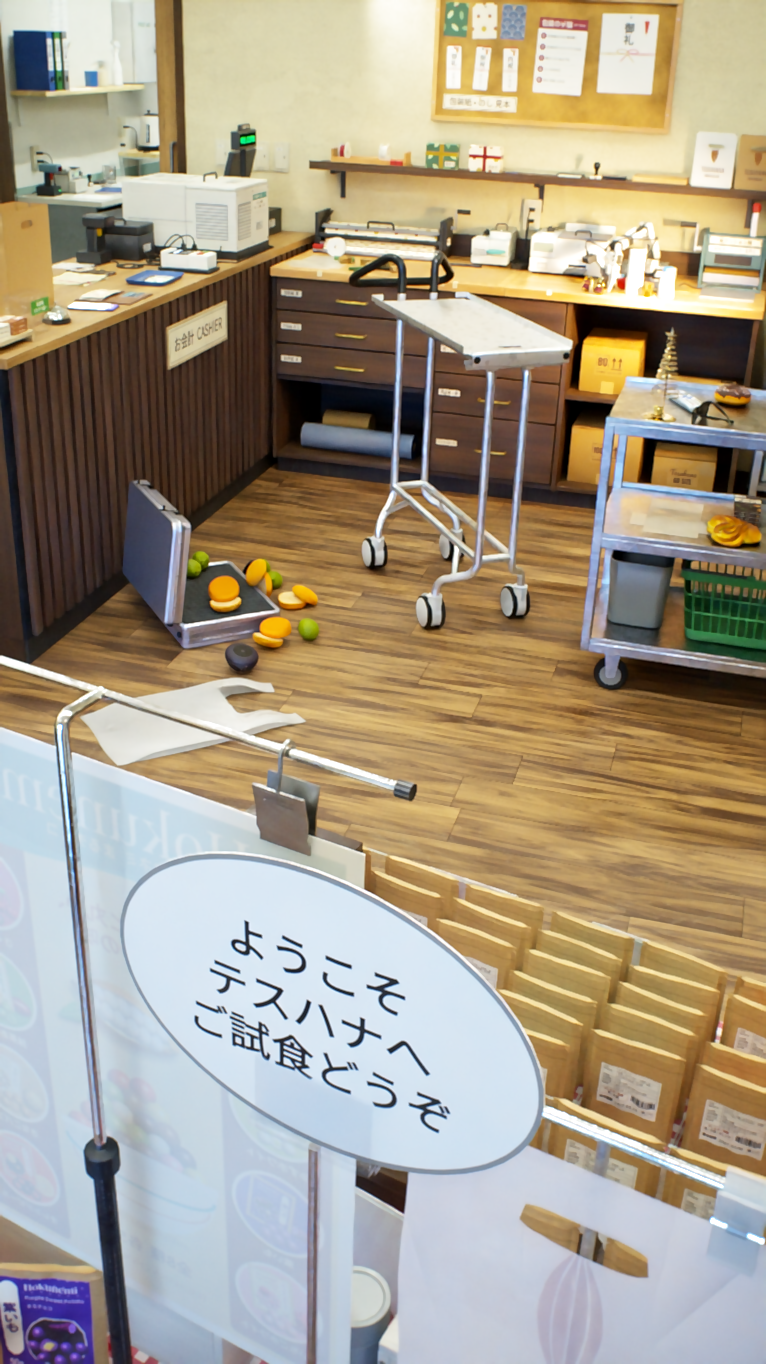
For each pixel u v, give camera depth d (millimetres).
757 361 5298
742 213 5072
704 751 3457
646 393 3662
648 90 4963
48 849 748
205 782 3231
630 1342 647
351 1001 534
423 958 504
